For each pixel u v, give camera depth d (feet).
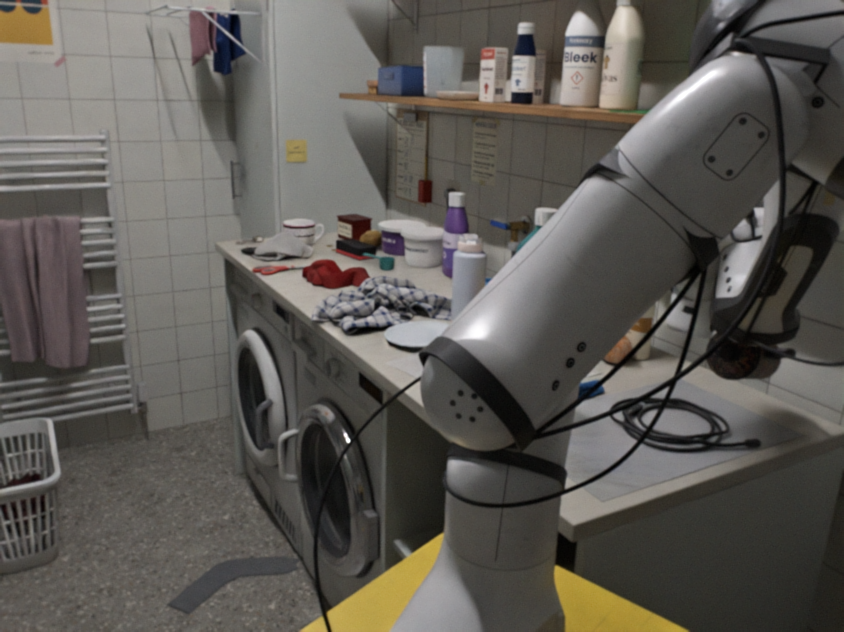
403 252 7.761
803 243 2.426
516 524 2.127
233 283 8.357
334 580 6.578
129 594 6.939
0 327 8.818
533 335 1.803
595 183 1.830
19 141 8.099
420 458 5.129
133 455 9.458
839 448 4.055
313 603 6.891
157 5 8.672
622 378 4.695
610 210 1.772
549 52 6.127
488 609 2.177
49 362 8.687
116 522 8.042
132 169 9.046
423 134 8.103
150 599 6.882
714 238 1.759
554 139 6.212
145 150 9.058
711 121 1.640
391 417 4.905
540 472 2.134
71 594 6.917
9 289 8.398
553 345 1.811
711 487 3.542
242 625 6.590
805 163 1.850
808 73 1.747
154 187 9.232
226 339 10.273
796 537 4.095
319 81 8.290
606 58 4.961
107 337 9.168
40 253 8.392
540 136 6.369
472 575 2.210
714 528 3.657
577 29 5.221
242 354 8.016
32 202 8.611
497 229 7.118
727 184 1.665
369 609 2.661
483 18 6.881
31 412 8.965
